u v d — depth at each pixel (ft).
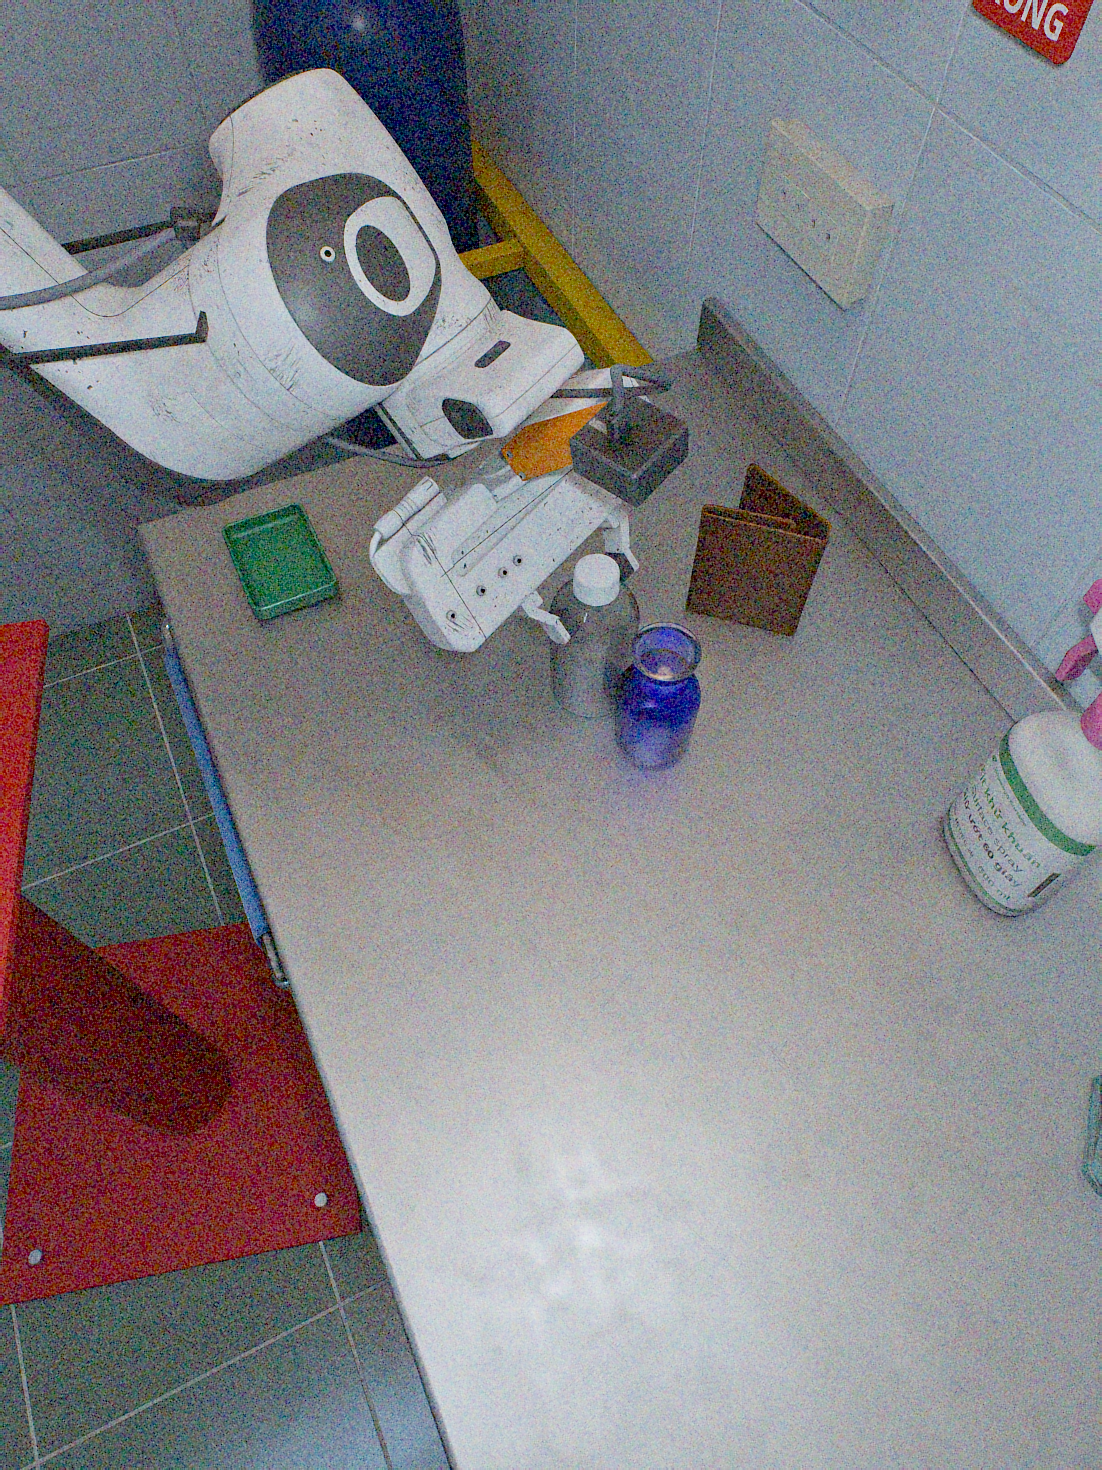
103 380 1.431
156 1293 4.279
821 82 2.196
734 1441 1.610
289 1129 4.592
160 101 4.094
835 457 2.603
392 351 1.383
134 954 5.032
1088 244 1.739
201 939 5.074
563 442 1.578
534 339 1.598
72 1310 4.245
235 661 2.430
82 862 5.344
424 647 2.454
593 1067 1.921
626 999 1.992
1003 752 1.879
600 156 3.270
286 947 2.048
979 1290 1.724
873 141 2.118
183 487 1.556
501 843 2.173
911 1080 1.909
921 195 2.051
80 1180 4.477
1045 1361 1.669
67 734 5.770
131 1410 4.059
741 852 2.162
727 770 2.270
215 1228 4.375
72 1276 4.276
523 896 2.108
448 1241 1.763
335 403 1.408
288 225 1.279
